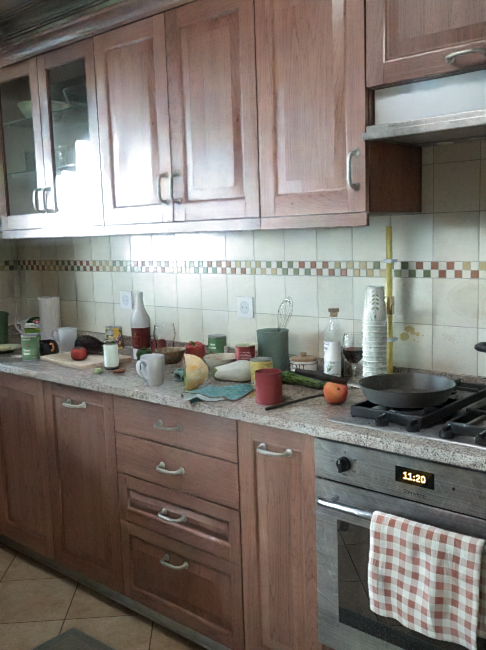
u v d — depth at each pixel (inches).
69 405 102.84
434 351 89.33
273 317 106.48
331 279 98.54
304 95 82.63
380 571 66.98
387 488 68.72
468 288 85.31
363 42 76.61
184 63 95.26
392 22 74.32
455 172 84.65
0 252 150.18
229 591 87.48
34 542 117.72
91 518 105.59
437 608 63.22
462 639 62.64
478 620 62.75
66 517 110.23
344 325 98.00
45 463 112.39
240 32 87.84
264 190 88.32
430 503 65.75
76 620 103.62
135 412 95.30
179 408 89.17
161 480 93.33
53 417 109.28
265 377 82.00
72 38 109.64
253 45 86.72
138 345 115.58
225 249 111.45
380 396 72.17
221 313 113.71
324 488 73.96
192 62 93.98
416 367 91.28
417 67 72.82
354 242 95.28
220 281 112.99
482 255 83.66
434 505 65.50
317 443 73.85
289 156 85.14
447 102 72.79
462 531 63.91
